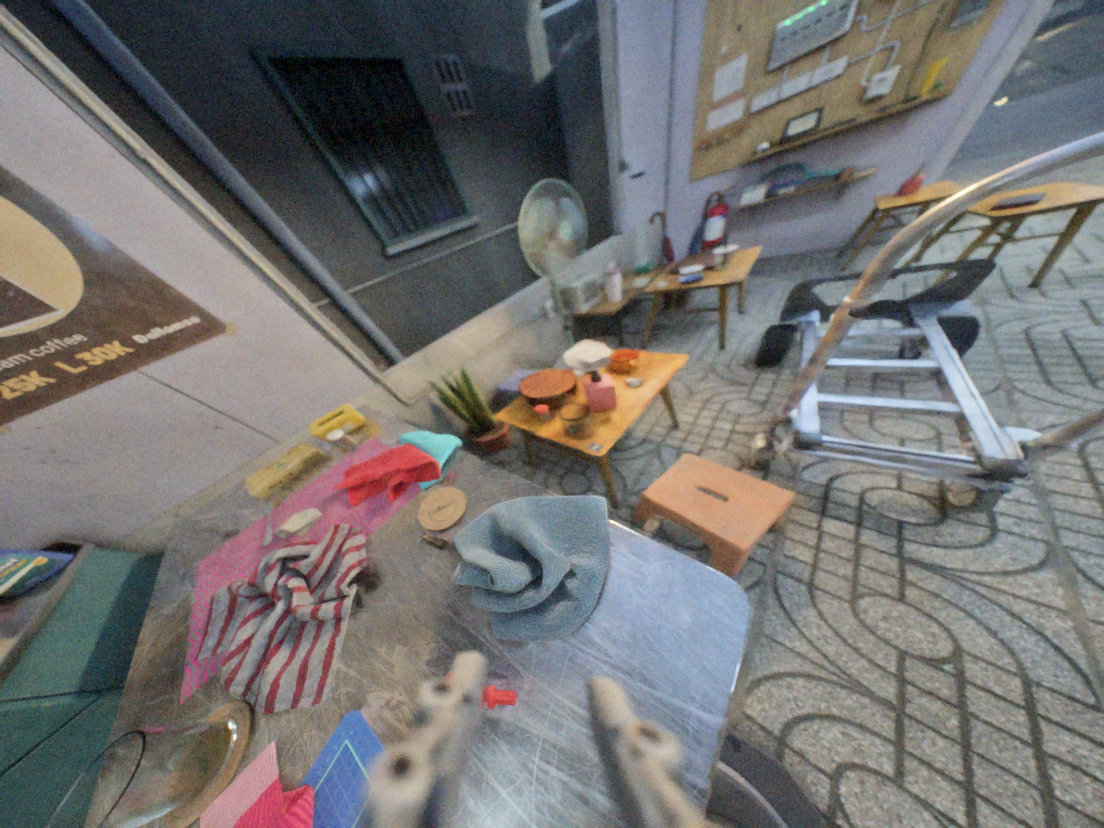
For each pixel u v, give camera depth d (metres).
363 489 0.556
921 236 0.415
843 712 0.517
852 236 1.937
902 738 0.479
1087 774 0.411
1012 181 0.346
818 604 0.638
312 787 0.234
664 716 0.209
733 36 1.584
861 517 0.739
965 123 1.423
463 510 0.426
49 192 0.524
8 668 0.432
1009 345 0.991
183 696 0.342
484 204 2.122
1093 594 0.531
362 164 1.515
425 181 1.768
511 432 1.545
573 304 1.768
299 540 0.502
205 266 0.688
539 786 0.202
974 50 1.279
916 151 1.559
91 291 0.587
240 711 0.305
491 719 0.238
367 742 0.250
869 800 0.447
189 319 0.696
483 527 0.391
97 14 0.909
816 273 1.845
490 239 2.264
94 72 0.936
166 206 0.620
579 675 0.242
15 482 0.599
